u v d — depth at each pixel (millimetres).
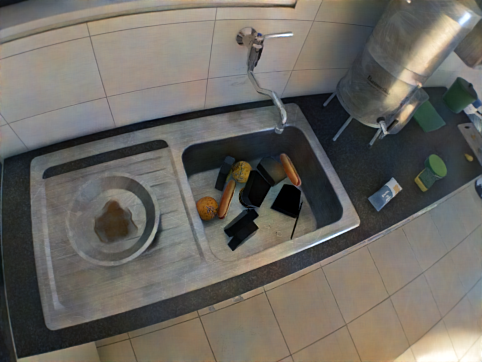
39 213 611
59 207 639
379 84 686
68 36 457
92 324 535
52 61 487
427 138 1106
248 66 677
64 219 629
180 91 763
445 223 2029
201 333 1316
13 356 453
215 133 846
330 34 758
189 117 856
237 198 953
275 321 1425
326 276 1608
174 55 636
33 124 607
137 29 524
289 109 964
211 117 869
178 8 526
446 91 1302
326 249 754
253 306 1440
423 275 1754
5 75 447
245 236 788
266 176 977
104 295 576
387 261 1743
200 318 1351
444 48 526
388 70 639
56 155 693
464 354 1522
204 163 927
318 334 1434
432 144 1097
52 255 581
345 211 822
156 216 665
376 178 916
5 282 512
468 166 1108
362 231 807
